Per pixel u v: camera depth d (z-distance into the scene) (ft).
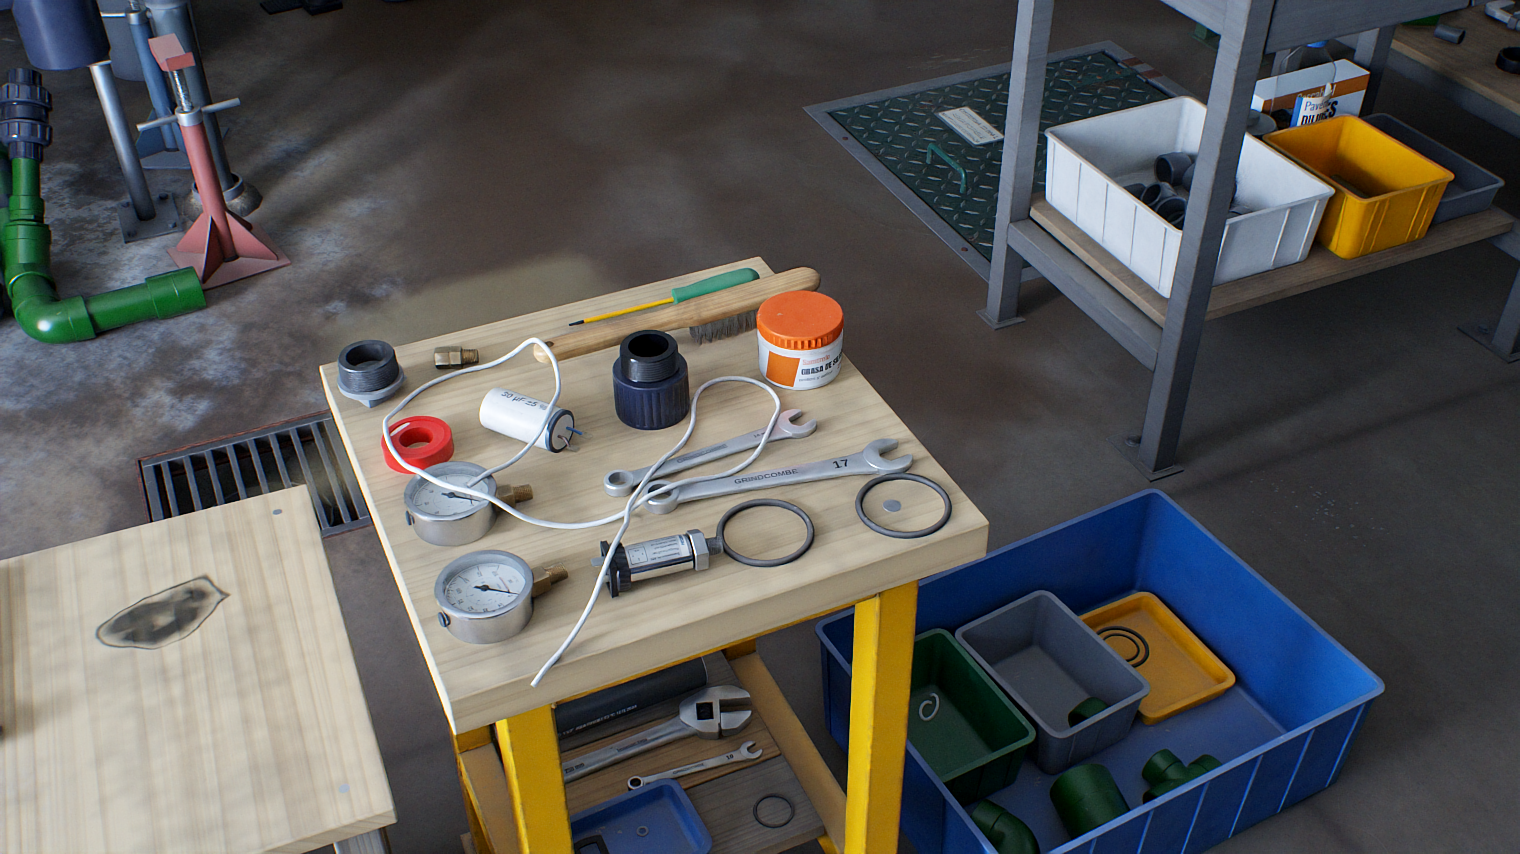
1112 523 6.169
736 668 5.319
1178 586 6.232
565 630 3.385
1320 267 7.233
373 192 9.339
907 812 5.409
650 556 3.443
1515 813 5.587
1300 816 5.584
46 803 3.431
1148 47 10.882
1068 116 10.053
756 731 5.018
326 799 3.429
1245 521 6.864
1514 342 7.767
